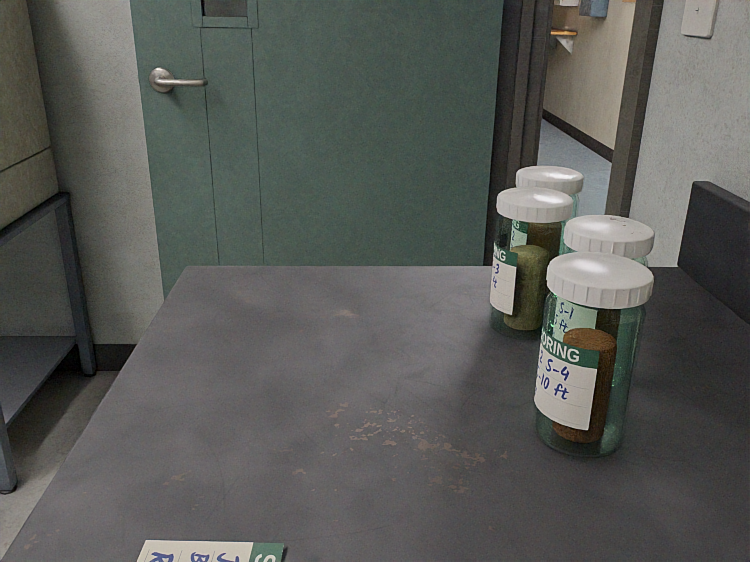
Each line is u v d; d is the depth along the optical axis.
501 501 0.420
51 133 2.042
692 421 0.503
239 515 0.406
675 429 0.493
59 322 2.270
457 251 2.026
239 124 1.870
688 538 0.394
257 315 0.659
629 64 0.953
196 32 1.780
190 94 1.837
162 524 0.398
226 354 0.586
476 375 0.559
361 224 1.986
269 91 1.840
